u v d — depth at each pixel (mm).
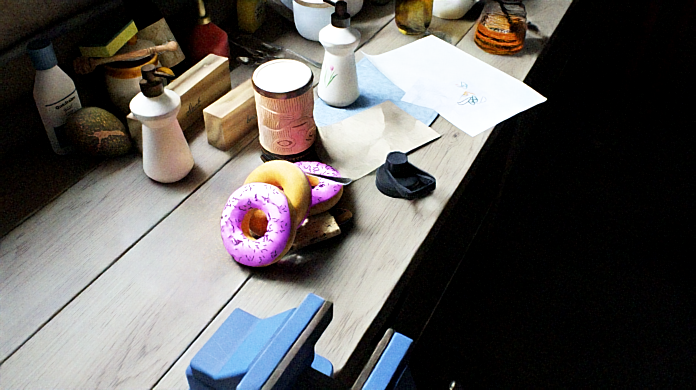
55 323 661
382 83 1069
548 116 2639
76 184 843
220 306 689
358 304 697
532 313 1807
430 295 1517
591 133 2550
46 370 616
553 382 1627
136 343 646
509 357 1686
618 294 1872
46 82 816
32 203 810
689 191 2274
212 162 890
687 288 1897
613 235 2076
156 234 773
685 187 2292
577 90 2821
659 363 1679
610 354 1700
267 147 885
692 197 2247
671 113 2583
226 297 699
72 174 859
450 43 1205
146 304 687
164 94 780
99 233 771
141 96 775
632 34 2661
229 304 691
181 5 1154
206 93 975
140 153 902
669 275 1939
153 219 794
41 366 619
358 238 779
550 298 1854
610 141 2510
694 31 2519
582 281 1910
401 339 502
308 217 797
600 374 1649
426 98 1033
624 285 1901
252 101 921
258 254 707
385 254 759
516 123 1607
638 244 2045
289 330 506
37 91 820
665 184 2302
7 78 869
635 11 2596
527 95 1067
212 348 547
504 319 1788
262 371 475
